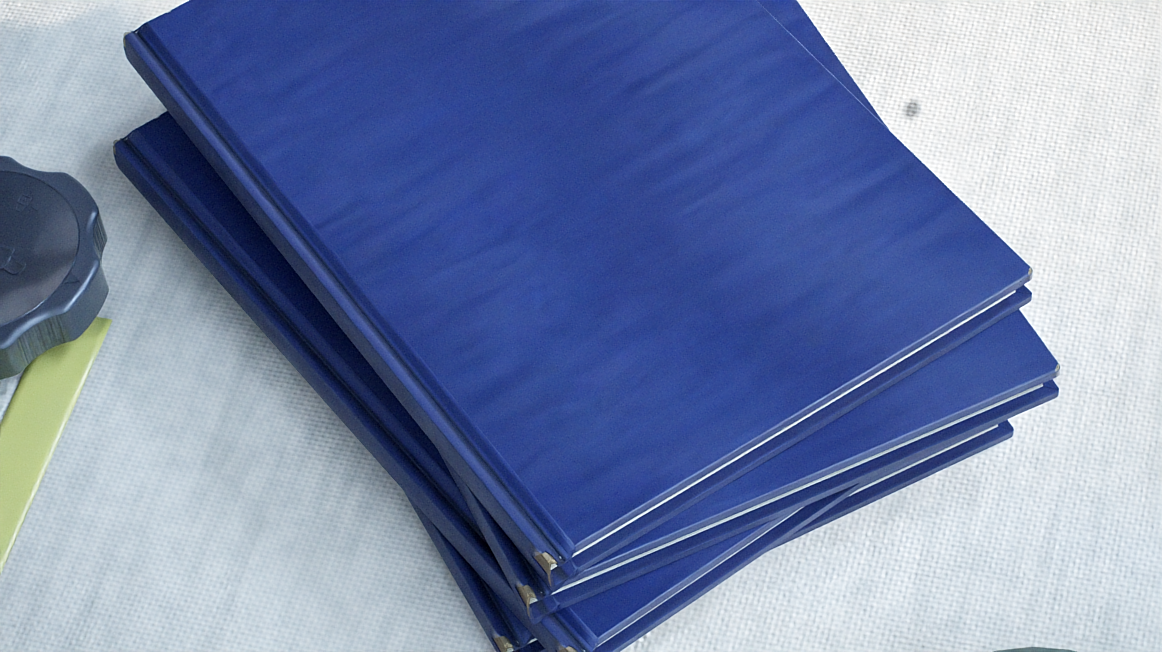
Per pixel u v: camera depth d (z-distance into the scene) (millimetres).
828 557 671
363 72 712
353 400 681
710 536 648
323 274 675
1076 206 729
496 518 639
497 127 698
